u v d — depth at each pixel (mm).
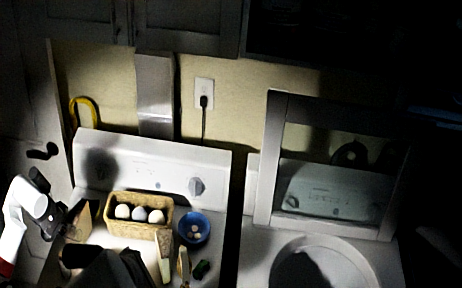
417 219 1812
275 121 1360
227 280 2320
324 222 1607
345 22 1249
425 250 1862
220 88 1668
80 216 1441
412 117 1302
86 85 1713
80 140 1634
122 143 1644
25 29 1449
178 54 1603
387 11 1421
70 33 1233
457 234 1800
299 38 1335
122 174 1654
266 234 1627
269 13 1239
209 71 1632
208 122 1761
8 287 1096
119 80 1687
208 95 1684
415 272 1939
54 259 1448
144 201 1600
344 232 1625
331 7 1229
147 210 1619
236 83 1650
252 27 1351
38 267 2258
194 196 1630
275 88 1644
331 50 1307
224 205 1673
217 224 1642
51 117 1663
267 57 1250
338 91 1626
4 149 1786
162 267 1381
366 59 1296
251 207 1665
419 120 1303
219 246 1574
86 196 1661
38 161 1805
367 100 1633
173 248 1516
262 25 1265
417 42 1386
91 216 1582
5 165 1841
